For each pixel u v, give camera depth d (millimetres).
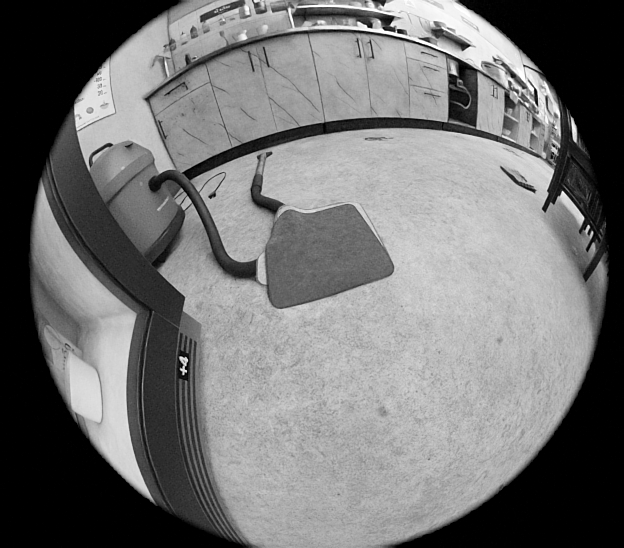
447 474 74
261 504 78
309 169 691
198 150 939
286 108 902
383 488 94
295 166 743
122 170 238
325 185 575
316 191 557
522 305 203
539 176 592
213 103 736
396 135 961
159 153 760
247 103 813
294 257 366
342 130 1131
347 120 1075
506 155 813
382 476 111
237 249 440
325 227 418
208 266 420
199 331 263
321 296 315
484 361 179
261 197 528
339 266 341
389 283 312
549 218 311
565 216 280
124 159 237
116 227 106
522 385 111
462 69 651
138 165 289
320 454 152
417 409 171
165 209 436
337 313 294
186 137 835
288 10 374
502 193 445
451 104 1148
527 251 270
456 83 754
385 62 678
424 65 647
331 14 513
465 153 729
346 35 512
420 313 265
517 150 1097
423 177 543
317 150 862
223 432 175
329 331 276
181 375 177
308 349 262
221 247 406
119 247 110
